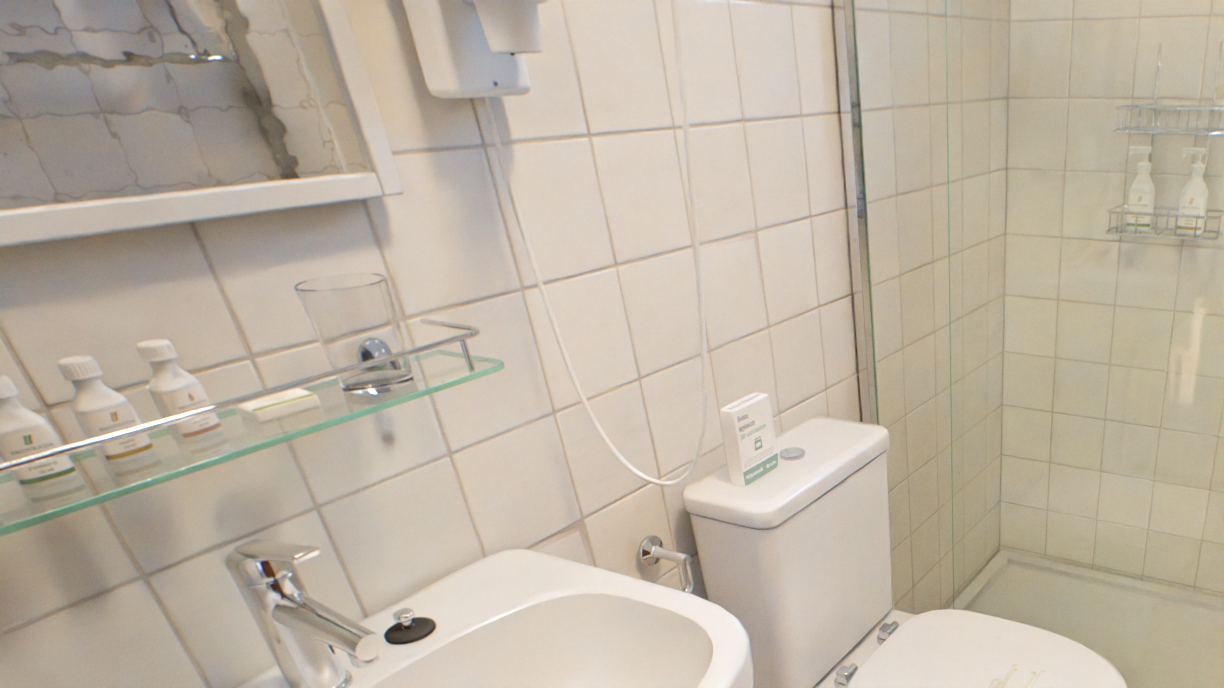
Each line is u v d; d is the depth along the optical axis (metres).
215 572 0.807
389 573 0.959
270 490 0.833
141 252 0.709
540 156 1.011
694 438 1.355
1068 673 1.467
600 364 1.157
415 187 0.892
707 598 1.472
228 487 0.801
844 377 1.705
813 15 1.386
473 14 0.854
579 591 0.981
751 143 1.323
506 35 0.831
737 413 1.263
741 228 1.345
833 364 1.660
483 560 1.041
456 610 0.945
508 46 0.837
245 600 0.754
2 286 0.642
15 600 0.687
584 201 1.079
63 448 0.599
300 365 0.833
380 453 0.920
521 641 0.964
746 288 1.386
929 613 1.638
